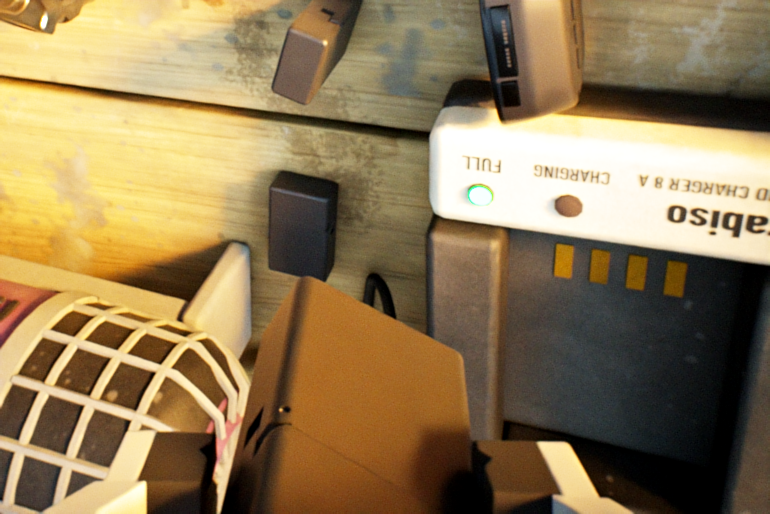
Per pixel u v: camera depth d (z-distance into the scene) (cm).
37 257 61.4
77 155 55.3
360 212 49.4
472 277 40.1
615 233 37.4
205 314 48.1
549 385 46.7
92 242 58.7
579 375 45.6
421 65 43.6
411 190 47.5
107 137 53.6
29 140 56.1
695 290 41.0
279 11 45.0
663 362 43.5
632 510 43.6
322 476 12.6
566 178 36.9
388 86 44.9
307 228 48.7
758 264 36.9
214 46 47.5
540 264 43.2
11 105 55.2
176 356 41.9
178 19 47.5
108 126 53.2
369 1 42.9
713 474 43.4
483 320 41.1
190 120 50.6
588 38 40.0
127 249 57.8
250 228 53.0
